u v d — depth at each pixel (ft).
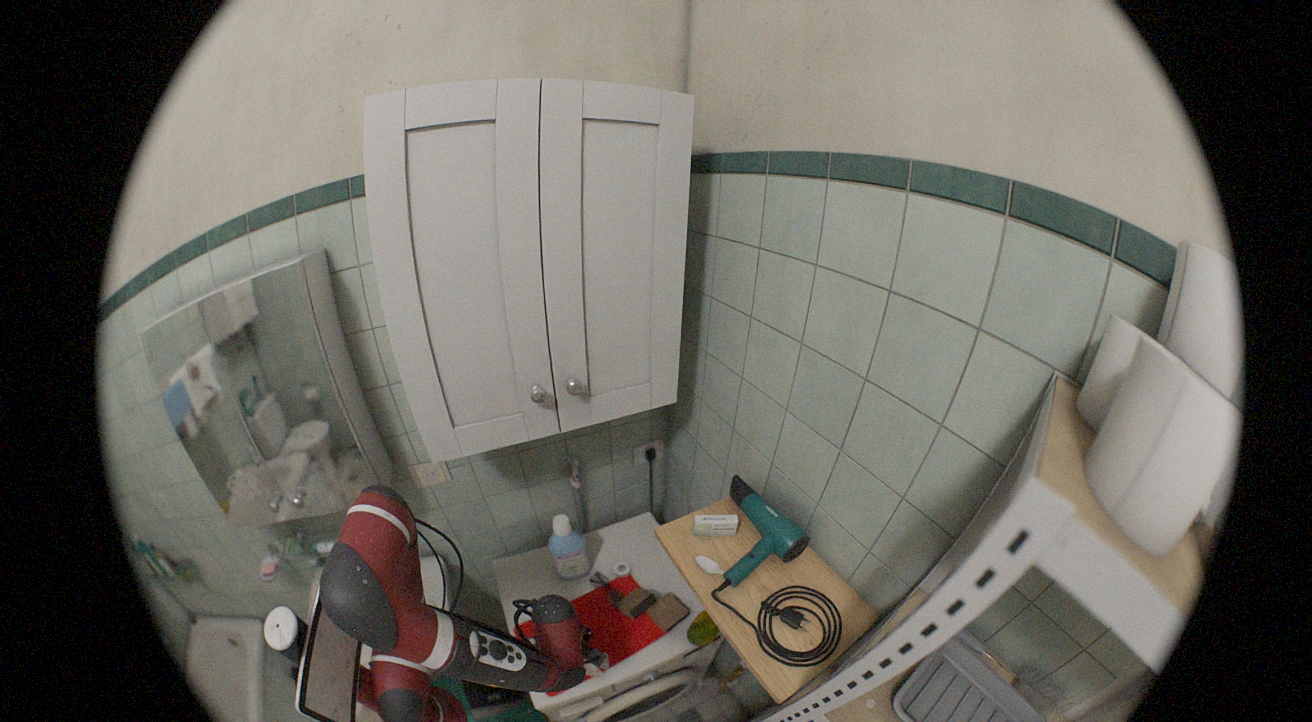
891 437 1.651
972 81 0.804
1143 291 0.438
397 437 2.538
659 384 2.691
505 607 2.803
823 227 1.783
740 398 2.797
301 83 0.992
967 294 1.166
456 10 1.363
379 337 2.169
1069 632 0.612
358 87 1.298
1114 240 0.515
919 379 1.460
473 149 1.434
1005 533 0.451
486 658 1.143
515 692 3.677
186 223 0.731
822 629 1.738
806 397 2.173
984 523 1.168
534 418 2.279
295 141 1.190
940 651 1.097
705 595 2.009
